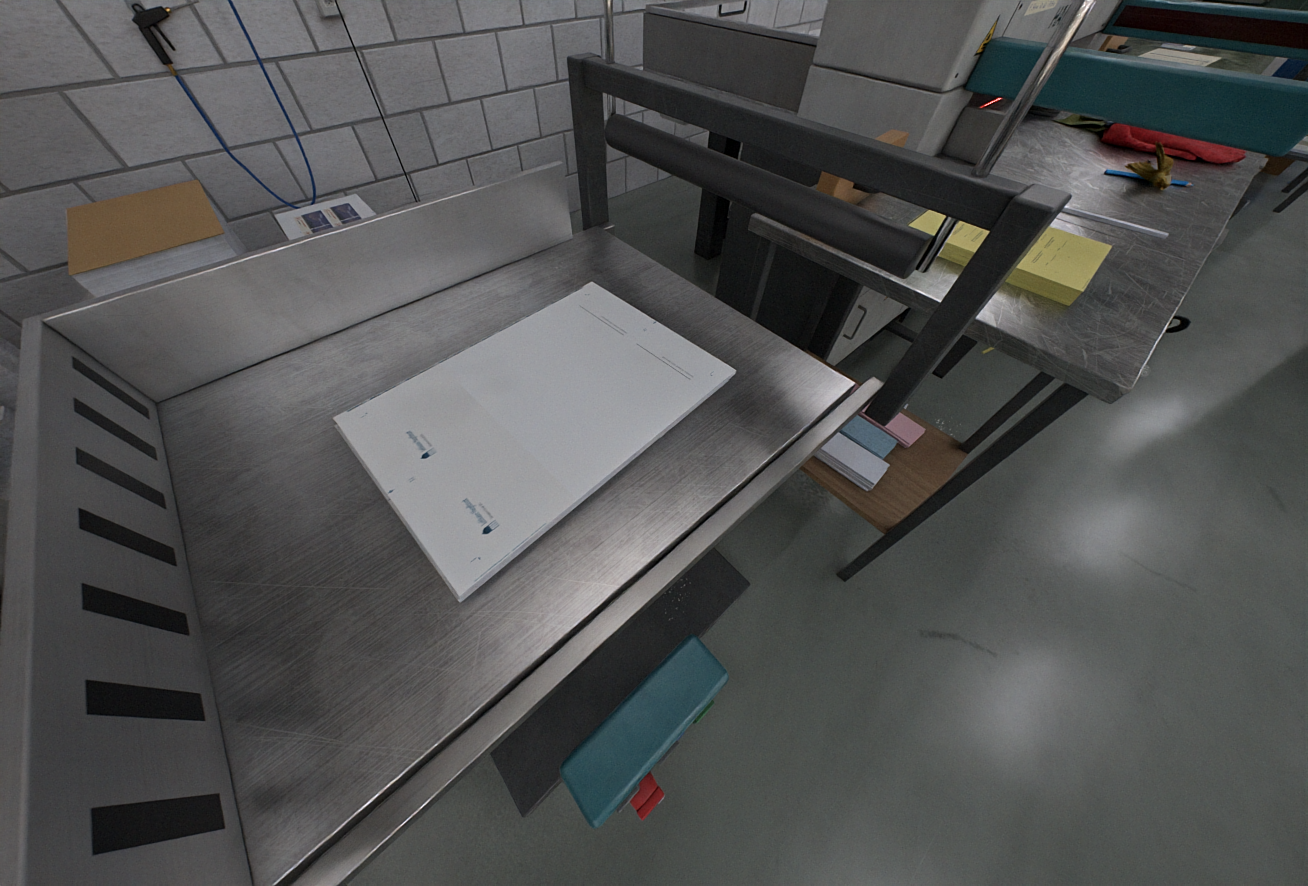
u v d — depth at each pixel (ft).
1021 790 3.251
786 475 1.603
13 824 0.638
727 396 1.782
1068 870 2.984
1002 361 6.303
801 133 1.522
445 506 1.380
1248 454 5.260
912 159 1.322
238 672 1.137
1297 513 4.752
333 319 1.984
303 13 5.062
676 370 1.787
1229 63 5.625
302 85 5.412
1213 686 3.693
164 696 0.971
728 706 3.579
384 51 5.719
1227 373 6.171
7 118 4.225
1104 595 4.174
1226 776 3.311
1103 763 3.357
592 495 1.482
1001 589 4.205
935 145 3.370
